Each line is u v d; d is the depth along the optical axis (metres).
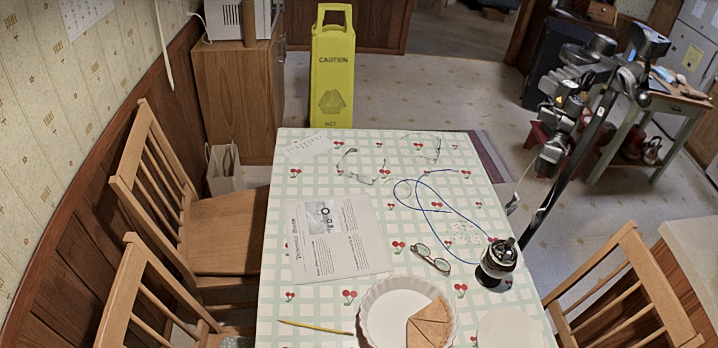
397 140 1.346
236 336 1.005
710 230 0.915
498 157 2.550
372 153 1.277
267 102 1.932
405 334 0.797
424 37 4.148
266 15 1.691
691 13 2.657
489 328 0.820
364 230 1.022
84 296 0.811
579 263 1.899
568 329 1.022
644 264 0.791
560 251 1.958
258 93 1.886
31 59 0.592
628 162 2.350
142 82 1.179
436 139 1.377
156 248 1.348
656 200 2.398
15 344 0.496
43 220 0.664
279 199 1.077
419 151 1.312
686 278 0.818
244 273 1.207
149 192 1.299
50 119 0.688
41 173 0.661
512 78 3.607
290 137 1.299
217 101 1.888
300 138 1.300
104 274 0.934
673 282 0.868
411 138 1.365
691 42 2.731
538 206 2.222
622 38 3.614
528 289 0.917
